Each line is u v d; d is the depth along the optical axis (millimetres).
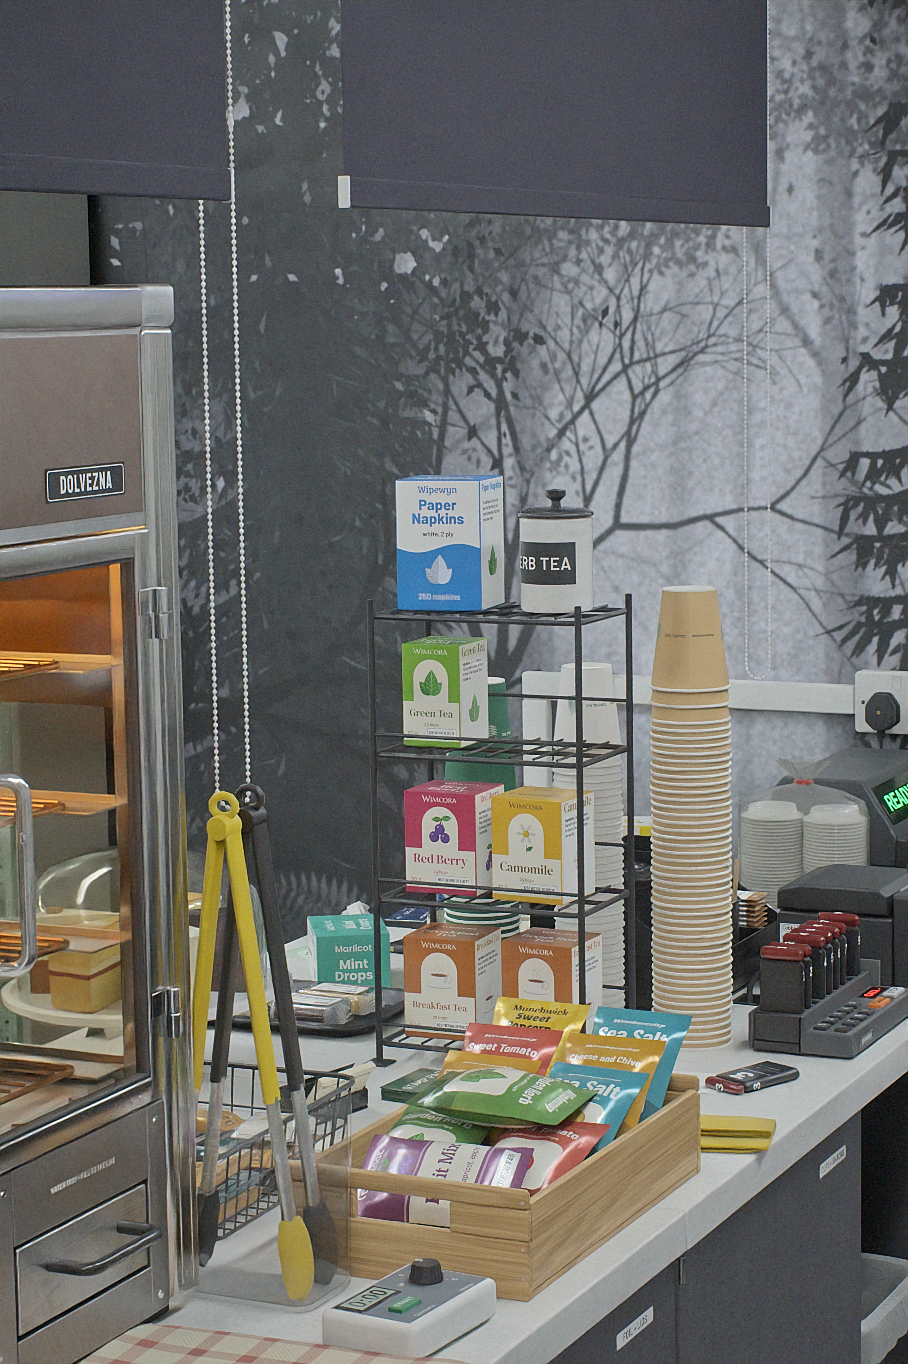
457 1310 2330
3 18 2204
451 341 4320
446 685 3146
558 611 3081
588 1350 2498
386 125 2775
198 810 4612
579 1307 2450
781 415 4112
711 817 3206
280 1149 2414
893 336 4028
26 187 2232
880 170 4007
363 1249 2492
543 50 3090
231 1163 2664
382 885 4485
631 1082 2672
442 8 2870
